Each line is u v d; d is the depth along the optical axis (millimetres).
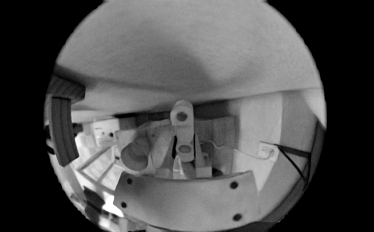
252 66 73
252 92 249
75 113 152
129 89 128
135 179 55
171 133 350
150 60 63
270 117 240
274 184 155
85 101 101
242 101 388
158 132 336
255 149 317
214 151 412
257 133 310
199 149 94
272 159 210
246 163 365
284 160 150
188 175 262
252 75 100
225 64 79
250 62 65
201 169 71
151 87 144
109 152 987
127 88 120
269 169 214
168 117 1232
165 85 145
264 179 224
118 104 242
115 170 1007
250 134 353
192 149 105
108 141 559
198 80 136
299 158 78
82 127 782
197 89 201
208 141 398
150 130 327
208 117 766
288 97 146
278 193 105
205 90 218
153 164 338
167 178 71
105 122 549
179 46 50
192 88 188
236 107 436
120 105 270
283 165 148
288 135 153
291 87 103
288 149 142
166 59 66
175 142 113
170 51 55
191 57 67
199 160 82
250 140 352
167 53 57
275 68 58
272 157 212
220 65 82
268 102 242
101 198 193
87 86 58
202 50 56
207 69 94
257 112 306
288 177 98
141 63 64
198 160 82
